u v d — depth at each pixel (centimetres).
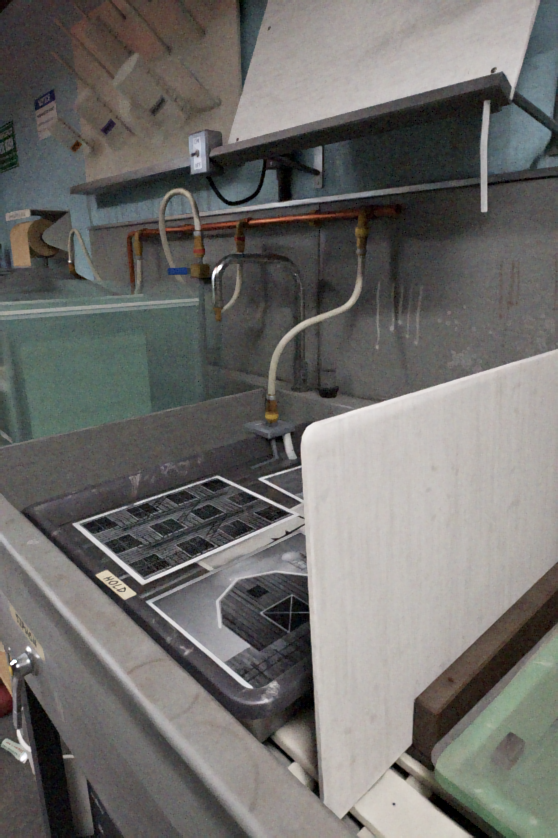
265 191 124.3
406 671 42.8
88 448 98.6
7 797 125.5
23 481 91.7
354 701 38.3
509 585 55.0
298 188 116.7
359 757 39.7
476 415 45.5
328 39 84.5
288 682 42.1
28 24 197.1
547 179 79.3
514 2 62.5
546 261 81.6
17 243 206.1
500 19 63.3
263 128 91.8
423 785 44.0
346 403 110.0
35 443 91.8
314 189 113.5
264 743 49.8
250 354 138.4
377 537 37.7
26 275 125.5
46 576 50.7
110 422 101.0
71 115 186.5
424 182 94.9
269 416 101.3
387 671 40.9
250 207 126.8
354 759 39.3
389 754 42.6
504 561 53.3
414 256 98.0
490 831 39.7
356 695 38.4
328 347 117.9
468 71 65.0
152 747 43.7
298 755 45.6
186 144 138.9
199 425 115.0
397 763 45.7
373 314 107.3
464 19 67.0
